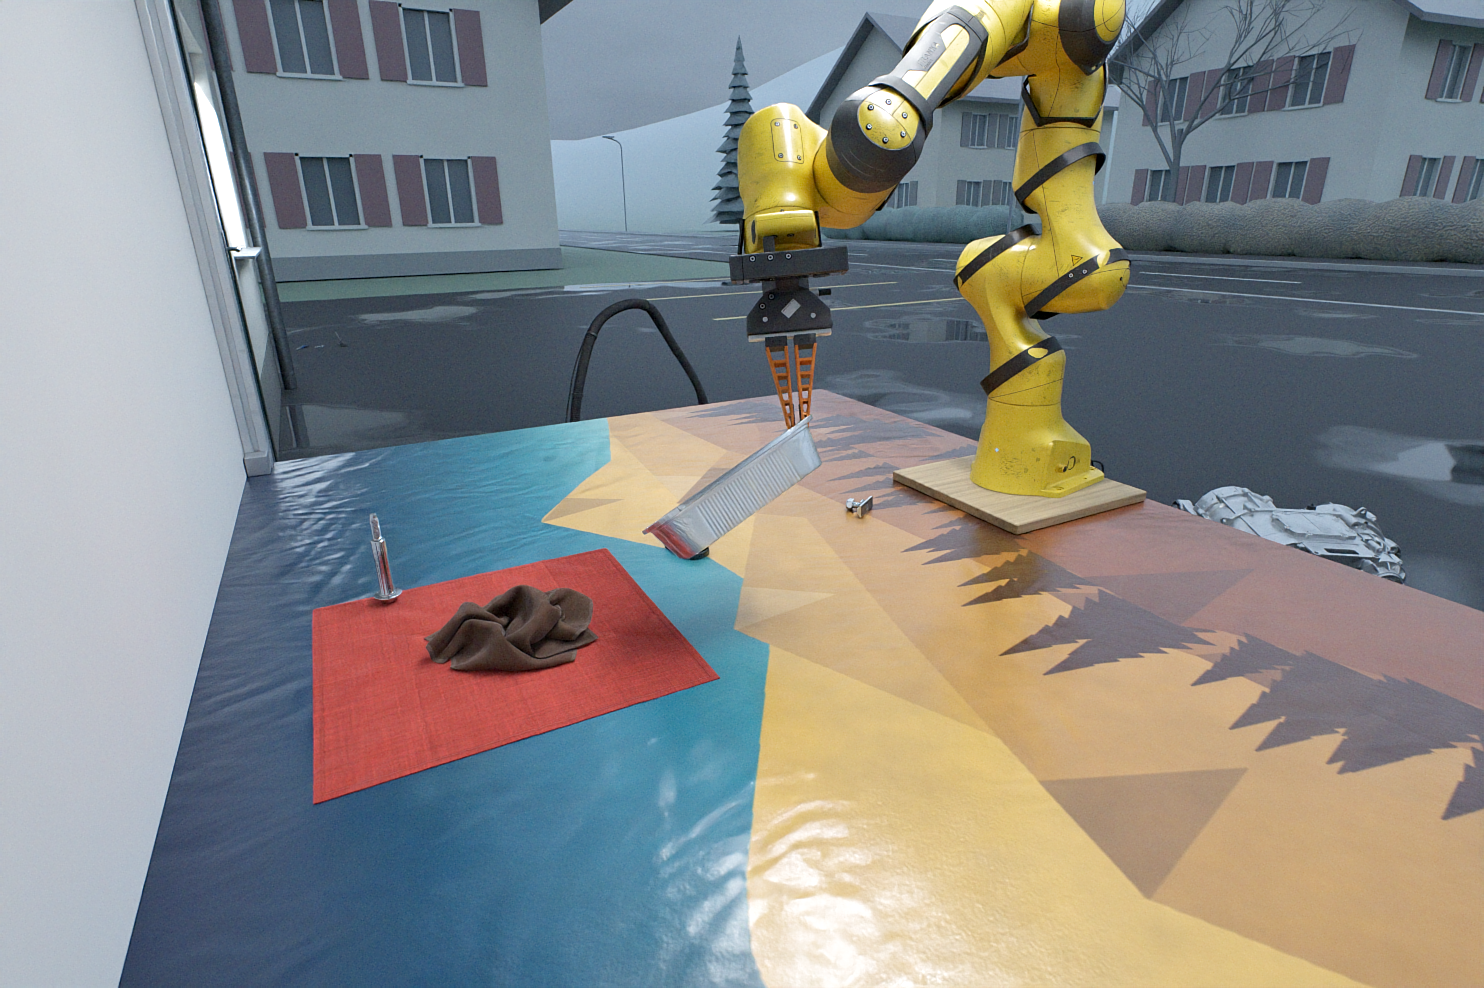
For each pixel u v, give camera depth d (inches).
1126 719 27.84
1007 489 48.02
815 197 34.90
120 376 28.58
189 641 31.19
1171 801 23.98
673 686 30.09
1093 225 42.67
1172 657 31.61
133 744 22.74
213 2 189.67
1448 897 20.54
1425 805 23.67
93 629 21.35
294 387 221.97
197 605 33.65
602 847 22.55
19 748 16.11
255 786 25.17
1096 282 42.06
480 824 23.47
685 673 30.92
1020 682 30.09
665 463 56.95
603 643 33.13
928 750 26.39
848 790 24.63
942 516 46.42
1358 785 24.53
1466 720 27.52
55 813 17.14
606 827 23.29
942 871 21.57
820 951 19.29
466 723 28.08
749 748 26.62
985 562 40.32
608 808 24.03
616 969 18.91
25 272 21.35
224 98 195.87
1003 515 44.71
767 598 36.90
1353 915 20.06
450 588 38.25
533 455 59.30
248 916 20.49
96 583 22.23
